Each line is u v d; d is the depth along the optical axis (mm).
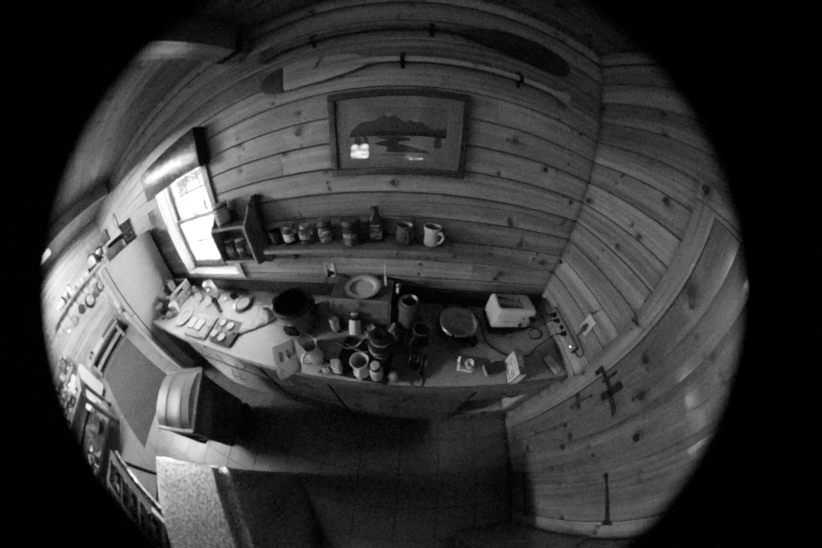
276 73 410
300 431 1333
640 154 239
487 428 1360
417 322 1112
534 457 829
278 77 429
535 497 598
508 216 887
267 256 1085
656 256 303
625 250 480
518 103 492
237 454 1018
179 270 1327
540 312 1212
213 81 328
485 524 674
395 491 996
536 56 267
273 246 969
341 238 999
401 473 1117
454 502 887
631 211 403
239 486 425
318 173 815
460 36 304
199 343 952
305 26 246
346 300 1067
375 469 1141
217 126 548
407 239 869
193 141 510
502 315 1005
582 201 726
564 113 444
